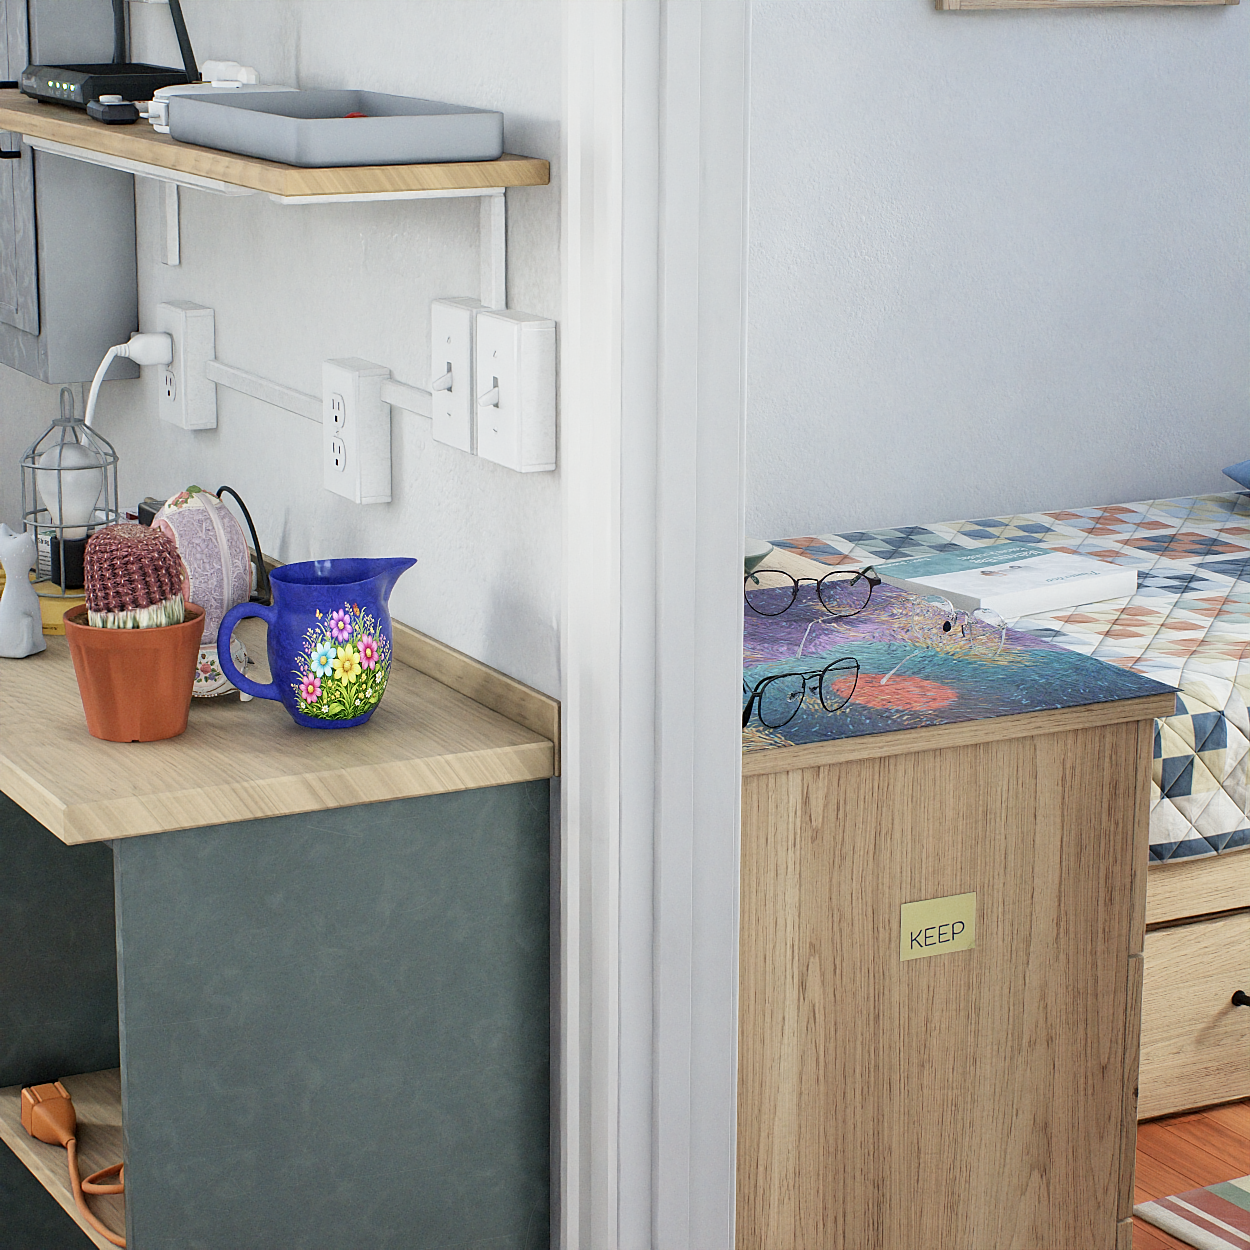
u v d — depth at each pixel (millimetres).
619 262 2363
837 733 2619
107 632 2473
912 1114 2737
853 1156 2717
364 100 2658
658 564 2420
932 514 5041
